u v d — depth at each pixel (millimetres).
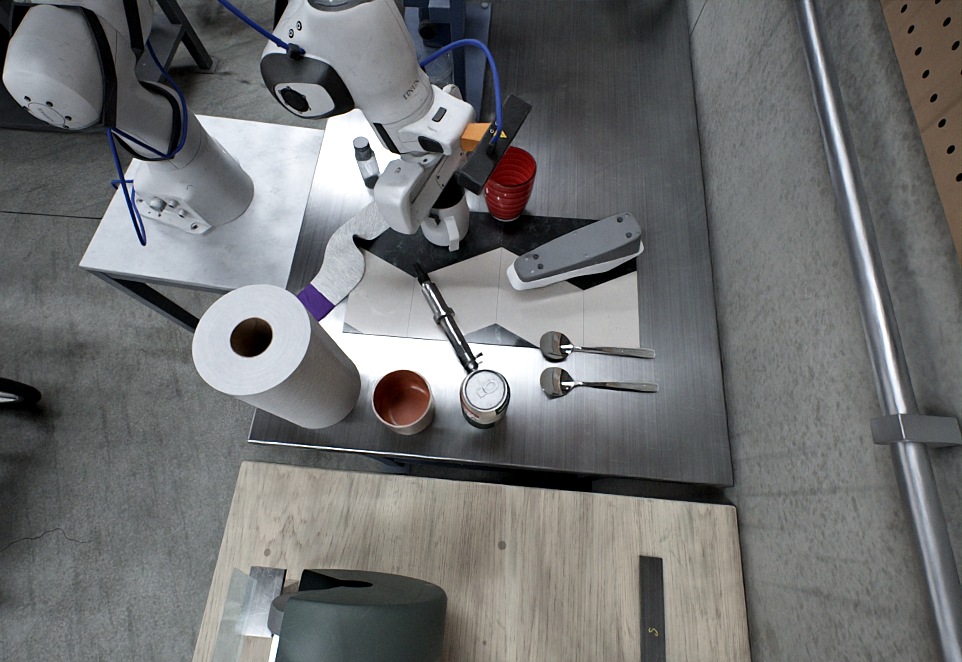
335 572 543
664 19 979
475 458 674
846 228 431
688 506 648
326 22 448
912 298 404
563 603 609
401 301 758
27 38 539
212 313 507
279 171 944
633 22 977
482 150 527
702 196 825
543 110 897
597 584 616
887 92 449
